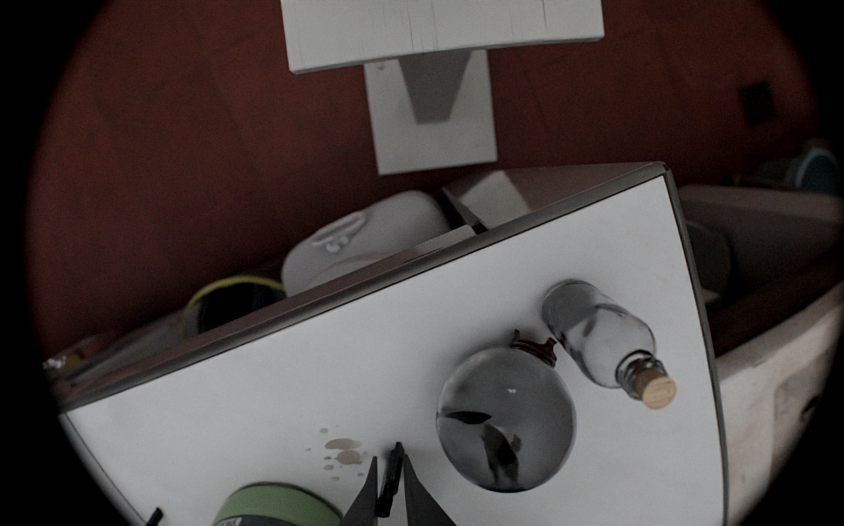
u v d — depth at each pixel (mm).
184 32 1041
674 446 257
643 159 1132
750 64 1071
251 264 1185
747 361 321
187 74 1066
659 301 234
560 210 221
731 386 316
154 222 1155
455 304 233
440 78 591
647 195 220
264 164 1124
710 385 247
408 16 250
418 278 229
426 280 229
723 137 1119
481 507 264
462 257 227
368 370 241
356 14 249
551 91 1092
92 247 1168
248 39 1051
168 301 1208
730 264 892
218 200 1144
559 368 242
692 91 1091
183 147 1110
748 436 329
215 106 1088
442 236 277
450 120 1094
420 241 636
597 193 220
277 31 1049
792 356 312
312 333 235
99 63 1047
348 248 610
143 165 1118
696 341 240
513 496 263
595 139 1120
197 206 1147
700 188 1056
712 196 951
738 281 909
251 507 231
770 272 777
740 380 315
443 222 715
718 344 390
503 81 1086
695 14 1043
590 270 229
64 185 1124
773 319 372
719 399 249
